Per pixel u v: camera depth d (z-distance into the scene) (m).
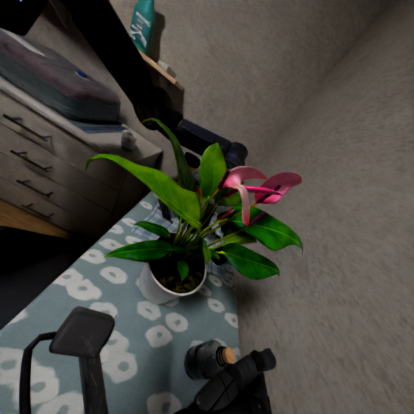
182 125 0.396
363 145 0.351
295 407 0.217
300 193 0.449
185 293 0.207
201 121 0.901
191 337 0.255
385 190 0.265
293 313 0.288
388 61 0.424
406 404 0.150
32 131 0.577
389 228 0.234
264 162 0.826
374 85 0.421
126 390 0.175
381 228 0.242
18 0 0.213
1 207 0.893
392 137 0.303
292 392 0.229
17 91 0.550
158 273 0.204
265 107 0.825
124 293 0.244
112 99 0.765
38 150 0.663
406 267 0.198
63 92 0.560
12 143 0.660
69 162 0.677
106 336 0.080
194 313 0.288
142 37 0.646
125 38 0.323
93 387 0.071
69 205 0.830
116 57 0.322
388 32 0.492
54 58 0.648
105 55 0.332
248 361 0.123
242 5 0.639
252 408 0.094
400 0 0.528
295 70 0.730
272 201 0.170
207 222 0.251
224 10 0.653
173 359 0.220
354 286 0.233
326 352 0.220
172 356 0.222
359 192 0.302
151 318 0.241
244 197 0.141
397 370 0.164
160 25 0.701
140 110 0.390
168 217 0.437
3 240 0.628
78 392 0.156
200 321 0.284
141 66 0.351
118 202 0.819
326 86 0.668
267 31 0.671
